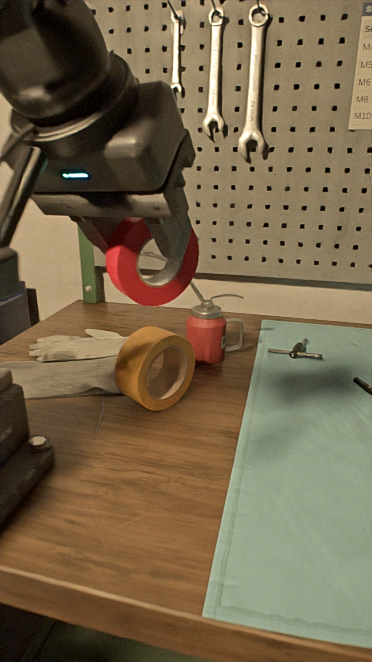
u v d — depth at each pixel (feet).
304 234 2.879
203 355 2.367
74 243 3.480
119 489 1.445
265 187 2.833
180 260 1.065
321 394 2.078
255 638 0.997
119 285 0.998
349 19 2.391
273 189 2.825
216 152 2.829
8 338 3.381
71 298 3.672
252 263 3.036
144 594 1.080
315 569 1.150
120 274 0.976
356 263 2.863
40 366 2.337
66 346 2.450
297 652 0.980
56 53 0.564
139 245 0.976
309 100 2.588
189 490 1.445
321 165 2.702
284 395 2.067
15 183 0.650
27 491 1.402
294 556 1.191
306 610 1.038
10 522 1.298
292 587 1.099
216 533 1.271
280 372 2.305
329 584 1.106
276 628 0.996
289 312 3.248
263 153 2.761
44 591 1.134
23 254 3.634
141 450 1.651
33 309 3.810
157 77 2.750
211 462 1.587
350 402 2.007
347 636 0.976
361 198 2.713
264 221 2.913
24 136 0.636
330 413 1.913
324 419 1.866
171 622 1.050
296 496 1.417
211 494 1.427
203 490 1.445
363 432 1.773
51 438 1.717
